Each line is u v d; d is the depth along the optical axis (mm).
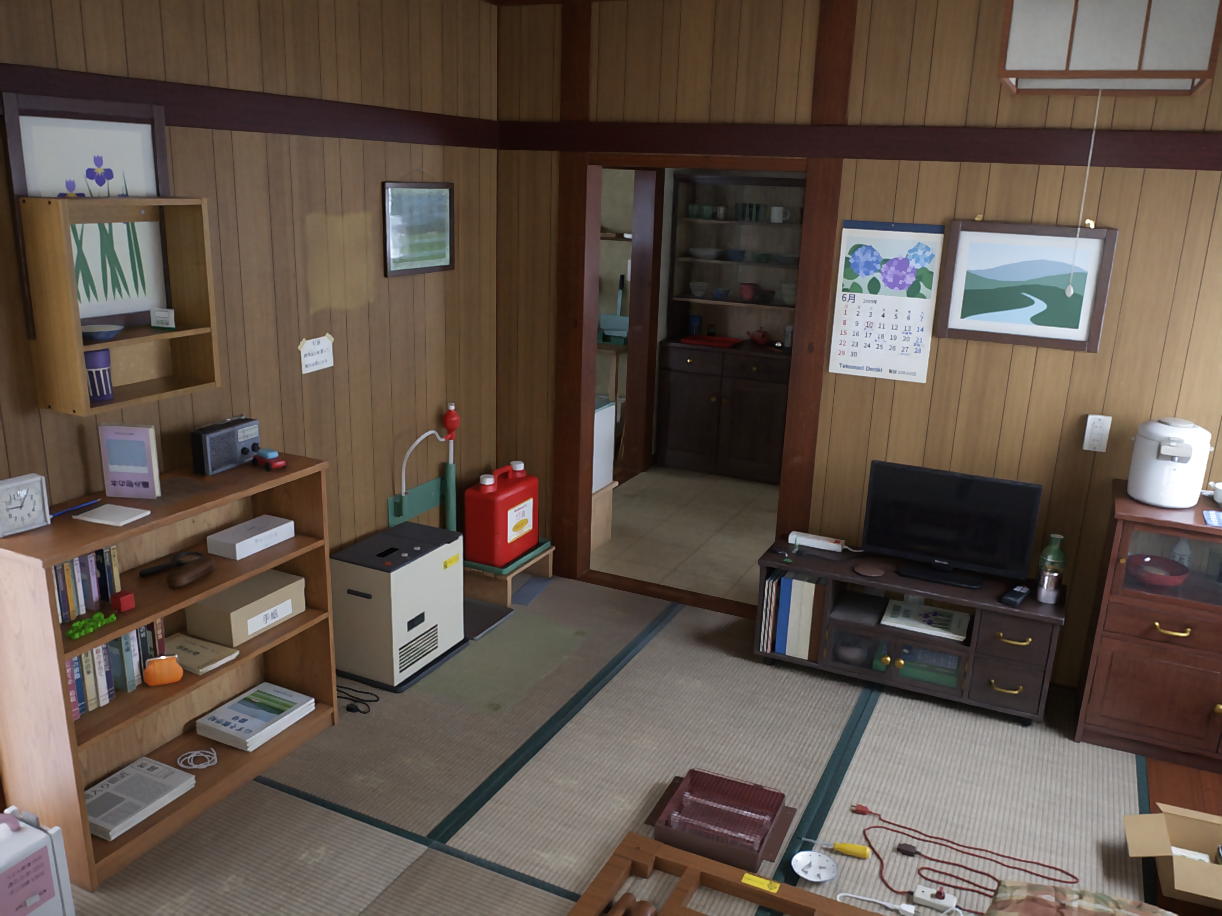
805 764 3016
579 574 4376
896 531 3431
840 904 2366
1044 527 3449
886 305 3493
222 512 2942
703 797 2826
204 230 2540
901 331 3491
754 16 3454
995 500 3260
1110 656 3073
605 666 3580
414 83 3475
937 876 2538
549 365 4160
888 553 3464
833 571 3426
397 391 3663
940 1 3189
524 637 3782
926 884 2507
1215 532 2847
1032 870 2570
